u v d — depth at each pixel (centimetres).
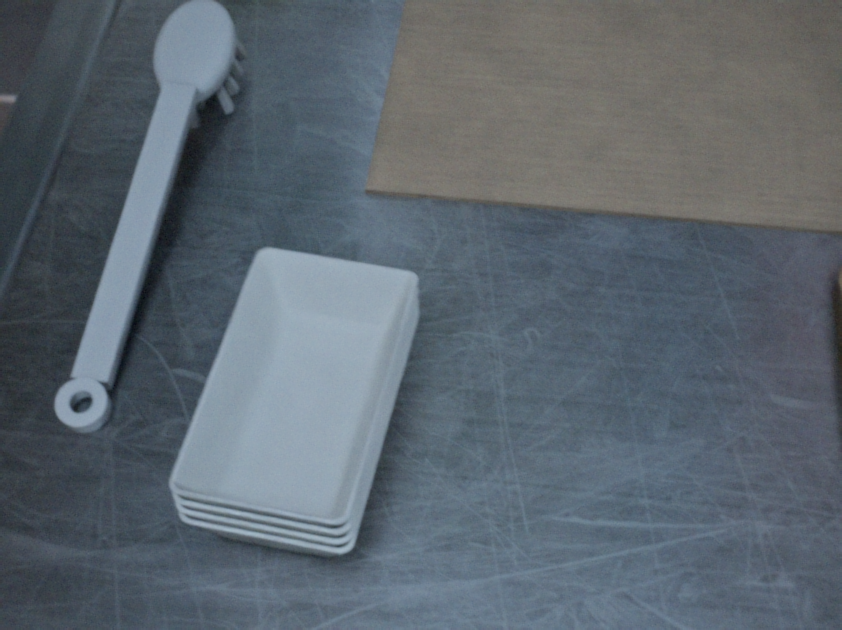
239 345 64.9
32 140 79.4
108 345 69.4
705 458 66.7
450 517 65.1
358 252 74.5
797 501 65.2
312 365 66.9
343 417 65.2
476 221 75.5
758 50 82.3
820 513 64.9
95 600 63.1
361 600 62.8
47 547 64.7
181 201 76.8
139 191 73.7
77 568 64.0
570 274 73.3
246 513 59.7
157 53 78.1
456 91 80.8
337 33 84.3
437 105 80.2
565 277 73.2
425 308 72.2
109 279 71.2
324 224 75.6
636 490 65.8
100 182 77.7
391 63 82.7
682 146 78.0
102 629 62.2
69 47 83.8
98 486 66.5
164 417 68.7
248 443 64.5
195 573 63.7
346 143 79.1
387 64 82.7
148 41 84.3
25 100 81.2
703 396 68.7
